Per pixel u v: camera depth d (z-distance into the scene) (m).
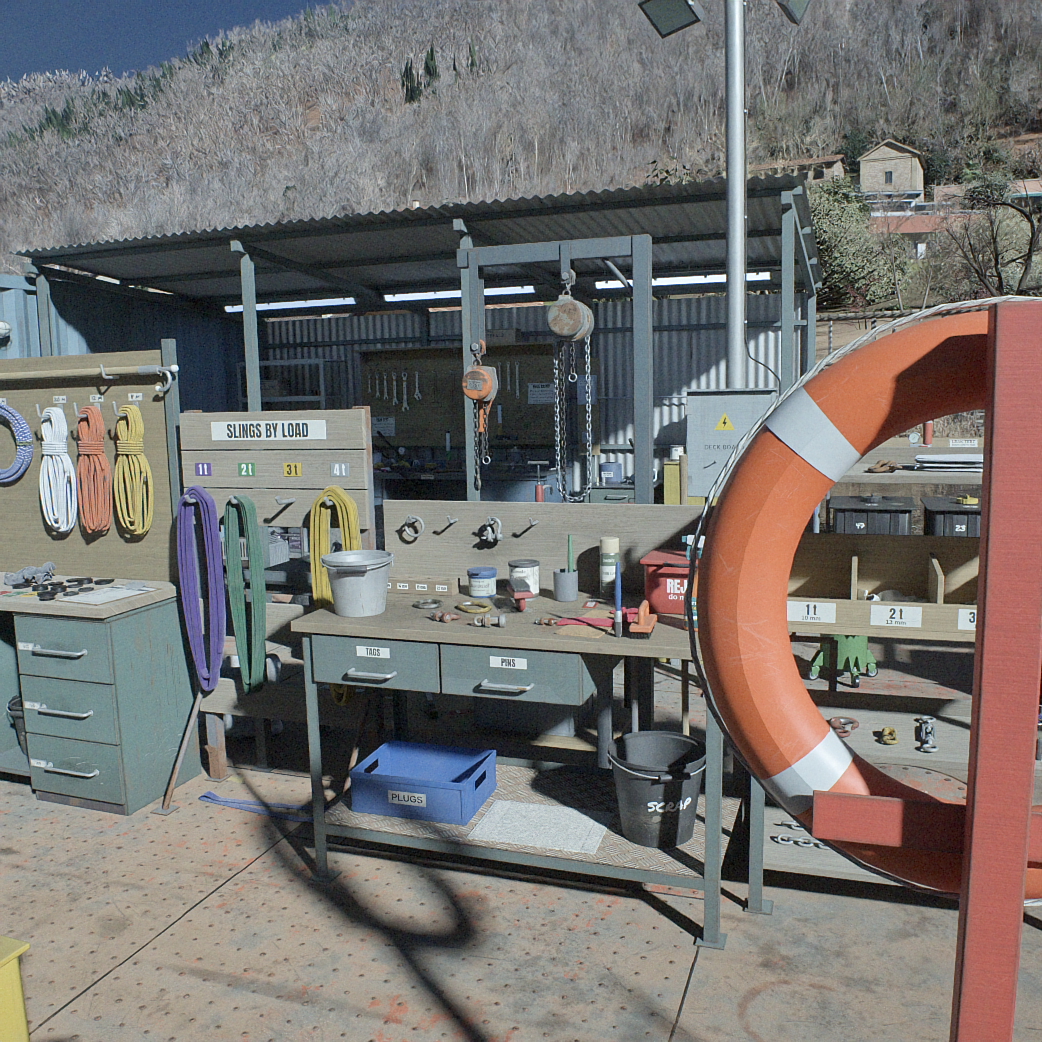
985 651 0.996
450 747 3.296
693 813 2.838
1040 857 1.060
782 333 4.907
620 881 3.020
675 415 7.805
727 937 2.687
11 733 3.957
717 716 1.229
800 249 5.722
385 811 3.069
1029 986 2.399
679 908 2.849
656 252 6.344
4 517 4.149
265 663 3.962
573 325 3.442
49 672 3.571
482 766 3.121
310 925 2.800
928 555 2.894
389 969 2.575
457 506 3.399
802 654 5.532
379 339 8.546
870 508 6.548
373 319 8.601
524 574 3.137
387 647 2.851
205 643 3.819
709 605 1.181
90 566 4.018
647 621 2.666
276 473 3.569
